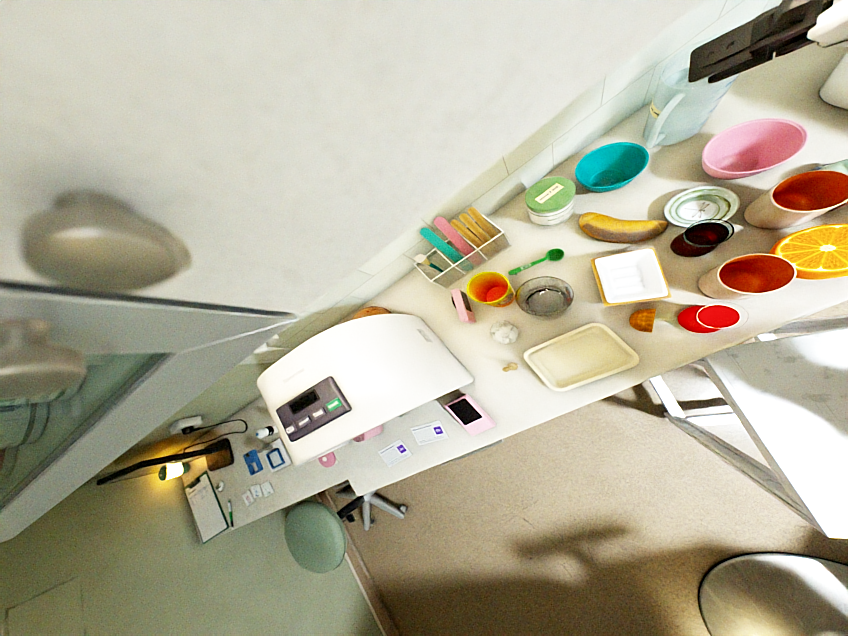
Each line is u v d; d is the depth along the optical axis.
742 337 0.478
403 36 0.073
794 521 0.988
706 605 1.042
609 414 1.265
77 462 0.233
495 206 0.685
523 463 1.396
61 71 0.055
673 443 1.157
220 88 0.067
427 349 0.625
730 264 0.486
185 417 1.077
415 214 0.140
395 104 0.088
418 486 1.626
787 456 0.485
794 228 0.467
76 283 0.068
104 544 1.132
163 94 0.064
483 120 0.108
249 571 1.360
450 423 0.687
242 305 0.145
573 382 0.570
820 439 0.471
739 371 0.525
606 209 0.595
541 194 0.567
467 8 0.074
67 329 0.108
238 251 0.113
